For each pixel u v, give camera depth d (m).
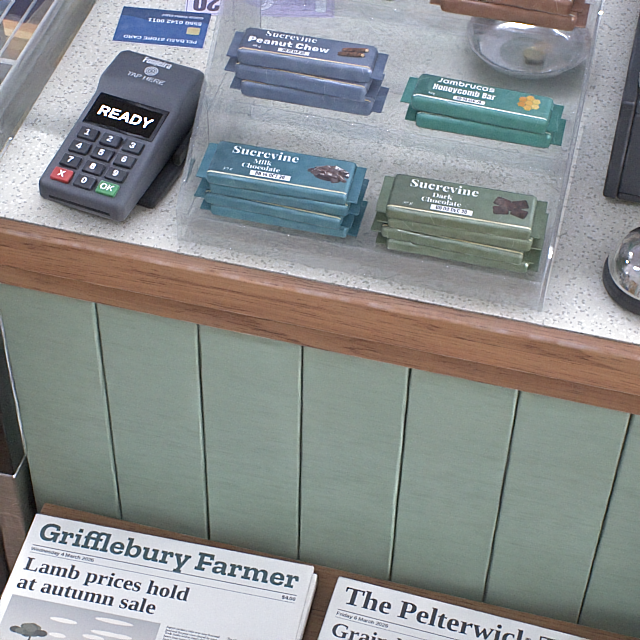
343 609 1.510
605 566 1.478
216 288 1.292
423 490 1.468
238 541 1.606
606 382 1.254
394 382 1.368
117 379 1.467
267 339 1.371
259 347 1.382
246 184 1.265
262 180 1.262
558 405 1.336
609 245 1.311
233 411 1.455
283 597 1.518
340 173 1.269
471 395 1.356
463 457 1.419
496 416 1.368
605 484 1.395
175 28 1.499
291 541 1.582
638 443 1.344
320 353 1.366
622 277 1.248
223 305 1.304
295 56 1.271
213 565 1.541
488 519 1.475
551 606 1.548
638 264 1.240
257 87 1.302
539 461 1.395
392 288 1.272
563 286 1.278
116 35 1.490
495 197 1.254
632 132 1.286
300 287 1.271
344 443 1.446
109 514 1.630
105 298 1.368
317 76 1.281
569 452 1.376
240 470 1.518
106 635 1.485
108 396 1.489
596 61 1.480
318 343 1.339
